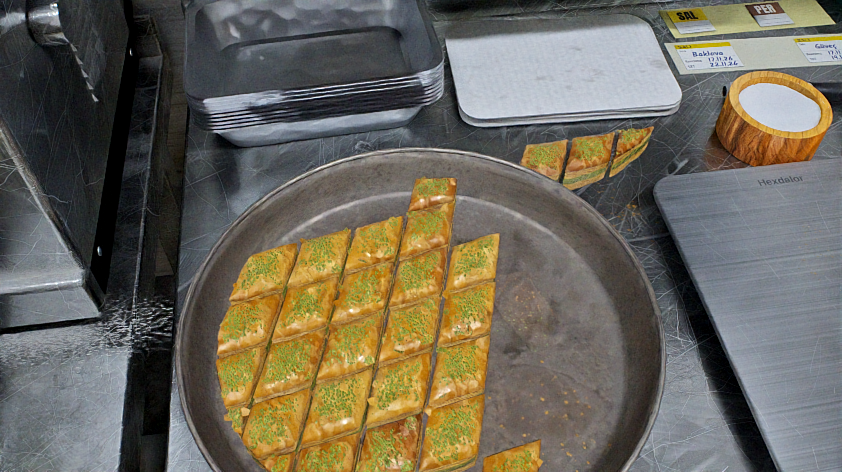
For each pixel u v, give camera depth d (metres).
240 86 0.662
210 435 0.469
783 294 0.535
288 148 0.665
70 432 0.506
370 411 0.473
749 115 0.633
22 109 0.433
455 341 0.510
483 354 0.499
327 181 0.603
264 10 0.693
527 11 0.791
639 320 0.525
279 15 0.697
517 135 0.675
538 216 0.603
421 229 0.562
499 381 0.518
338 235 0.560
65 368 0.537
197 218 0.614
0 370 0.536
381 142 0.669
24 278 0.506
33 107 0.450
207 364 0.518
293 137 0.660
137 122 0.703
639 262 0.535
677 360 0.529
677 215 0.583
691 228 0.575
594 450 0.486
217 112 0.601
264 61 0.684
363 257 0.548
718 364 0.527
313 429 0.464
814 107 0.644
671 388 0.515
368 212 0.616
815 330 0.516
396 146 0.666
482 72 0.707
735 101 0.644
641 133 0.633
